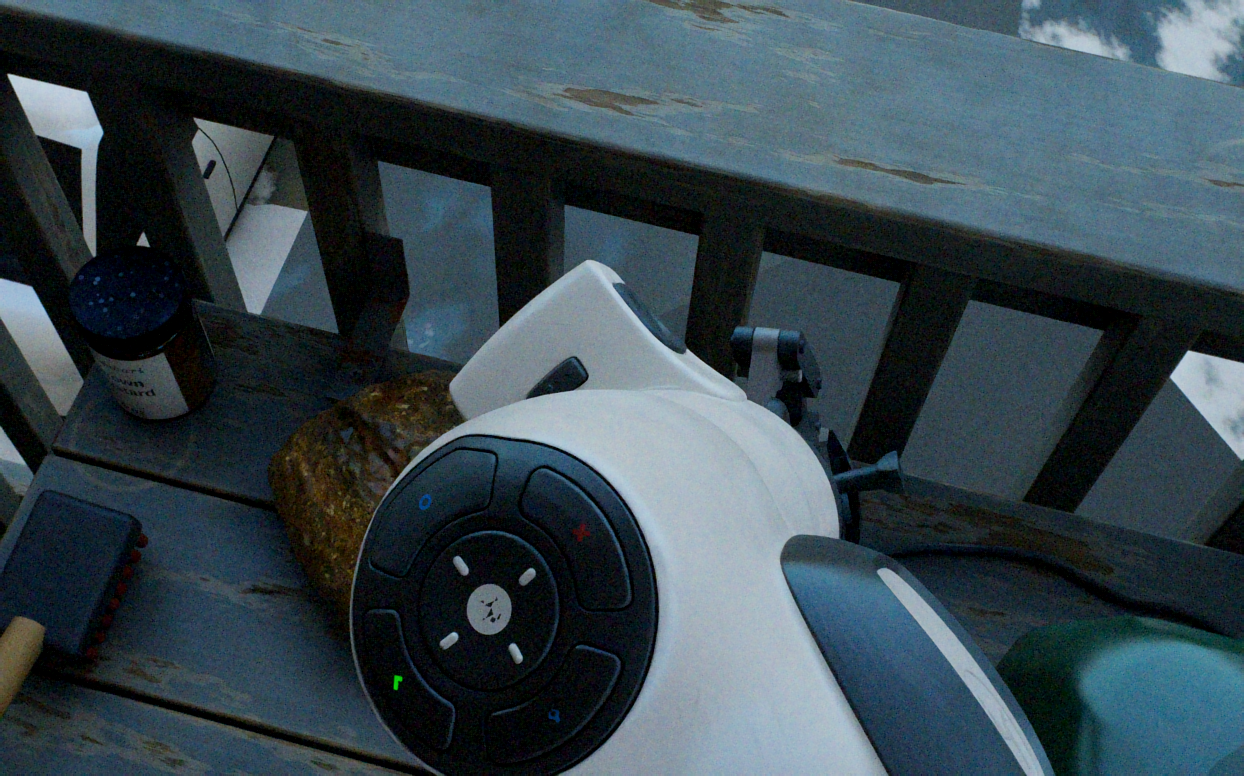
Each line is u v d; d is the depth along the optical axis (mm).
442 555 298
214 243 1028
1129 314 827
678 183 757
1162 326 808
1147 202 747
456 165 906
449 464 305
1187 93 785
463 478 301
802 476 413
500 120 753
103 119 892
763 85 773
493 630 292
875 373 921
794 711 302
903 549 889
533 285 929
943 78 782
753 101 767
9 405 1304
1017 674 647
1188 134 771
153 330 831
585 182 775
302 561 827
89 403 920
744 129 757
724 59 781
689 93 768
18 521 878
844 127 761
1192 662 595
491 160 780
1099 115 774
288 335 951
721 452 346
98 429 911
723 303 894
